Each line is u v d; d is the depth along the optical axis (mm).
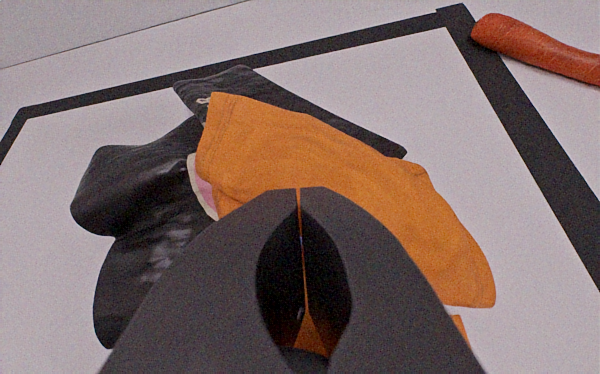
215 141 170
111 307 182
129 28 402
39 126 343
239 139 165
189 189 222
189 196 223
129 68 361
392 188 136
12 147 335
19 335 209
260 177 133
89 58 400
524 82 214
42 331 206
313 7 331
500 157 190
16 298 226
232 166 152
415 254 131
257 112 172
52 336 202
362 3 312
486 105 212
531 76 215
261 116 171
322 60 281
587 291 145
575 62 194
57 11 372
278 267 73
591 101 194
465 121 210
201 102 209
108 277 195
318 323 103
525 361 137
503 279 156
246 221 71
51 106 359
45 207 270
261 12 352
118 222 213
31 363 196
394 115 227
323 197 87
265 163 138
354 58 271
